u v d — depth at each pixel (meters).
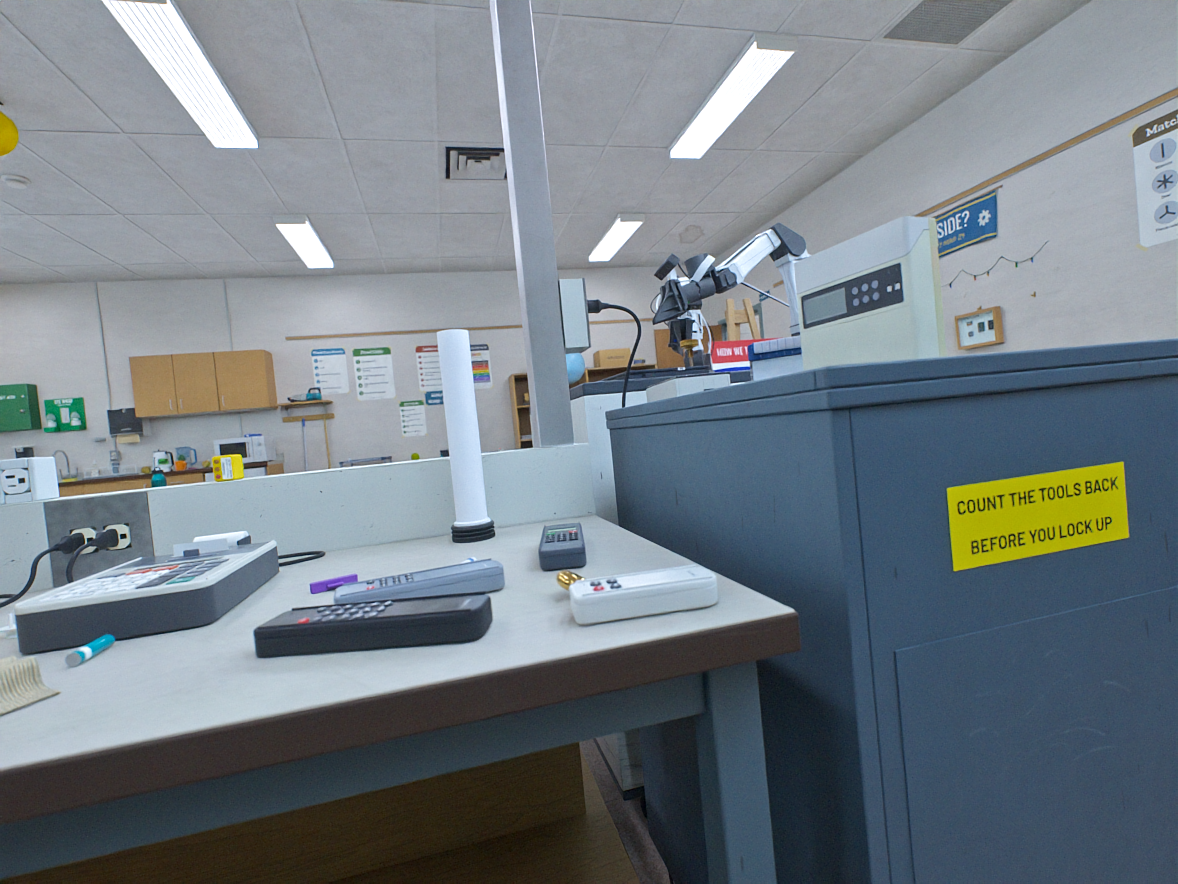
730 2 2.783
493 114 3.538
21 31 2.530
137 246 5.039
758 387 0.525
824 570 0.465
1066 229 3.256
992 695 0.475
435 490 0.868
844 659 0.452
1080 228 3.186
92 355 5.834
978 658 0.471
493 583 0.519
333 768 0.360
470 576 0.511
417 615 0.398
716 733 0.415
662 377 1.184
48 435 5.742
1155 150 2.827
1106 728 0.506
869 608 0.446
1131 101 2.902
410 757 0.371
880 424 0.449
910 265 0.497
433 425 6.663
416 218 5.036
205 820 0.342
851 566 0.442
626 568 0.561
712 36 3.018
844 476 0.441
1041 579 0.489
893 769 0.452
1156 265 2.871
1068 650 0.495
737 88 3.384
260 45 2.756
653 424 0.800
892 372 0.447
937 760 0.461
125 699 0.357
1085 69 3.084
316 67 2.947
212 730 0.309
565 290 0.933
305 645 0.402
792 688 0.529
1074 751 0.497
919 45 3.260
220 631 0.484
